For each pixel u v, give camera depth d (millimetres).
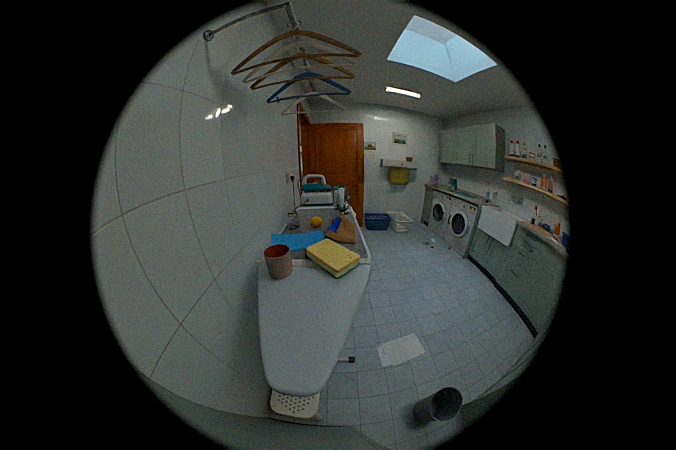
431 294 1326
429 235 2614
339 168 2639
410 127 2412
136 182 126
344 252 488
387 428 326
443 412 267
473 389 327
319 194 1171
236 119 457
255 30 262
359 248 575
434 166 2709
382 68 1087
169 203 232
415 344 870
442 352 730
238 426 107
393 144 2584
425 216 3029
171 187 233
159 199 199
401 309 1228
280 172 1088
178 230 266
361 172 2650
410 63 878
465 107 1363
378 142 2601
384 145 2619
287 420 407
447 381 498
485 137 1204
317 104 2308
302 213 1007
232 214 528
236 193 549
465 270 1554
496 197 1442
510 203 1060
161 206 208
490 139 1121
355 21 402
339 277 434
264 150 777
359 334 1046
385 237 2627
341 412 479
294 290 387
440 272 1621
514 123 665
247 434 81
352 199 2870
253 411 321
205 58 157
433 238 2398
